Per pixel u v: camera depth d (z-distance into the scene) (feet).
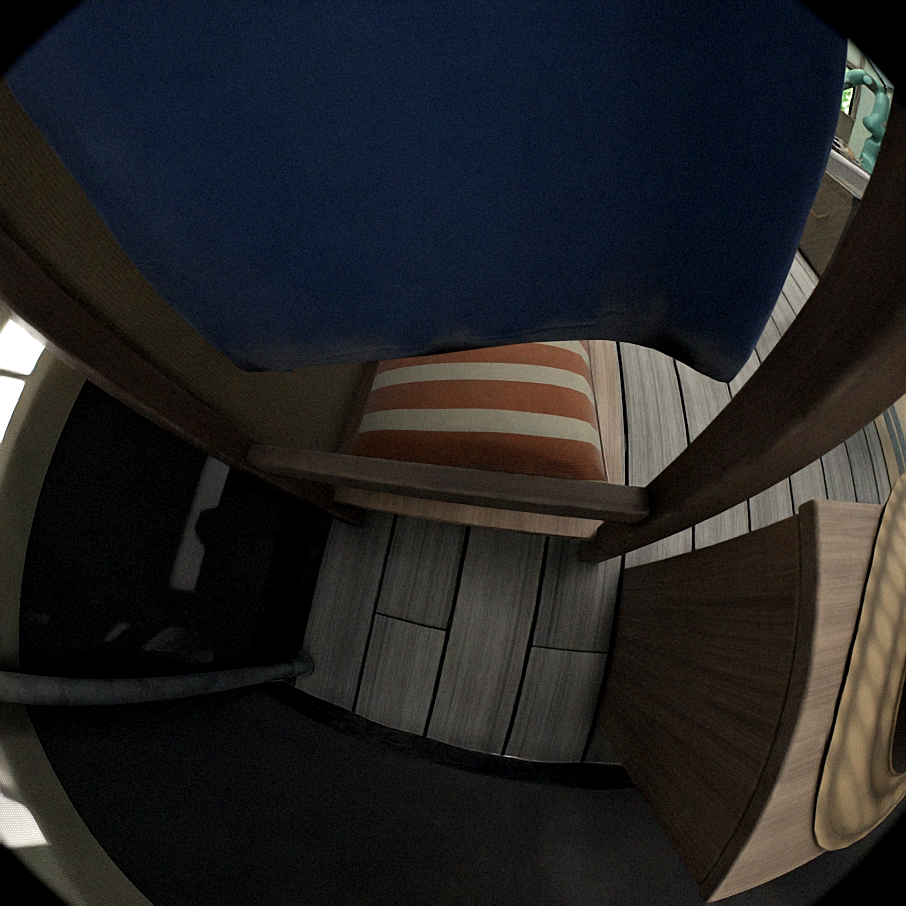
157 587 0.985
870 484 1.178
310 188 0.430
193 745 0.682
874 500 1.118
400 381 1.516
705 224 0.352
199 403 0.896
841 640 0.238
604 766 1.137
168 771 0.475
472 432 1.362
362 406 1.967
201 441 0.923
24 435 0.445
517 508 0.929
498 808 0.780
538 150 0.323
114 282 0.544
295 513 2.004
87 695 0.459
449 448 1.412
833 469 1.385
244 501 1.503
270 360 0.889
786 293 2.066
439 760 1.200
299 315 0.699
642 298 0.584
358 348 0.820
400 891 0.319
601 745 1.253
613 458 1.508
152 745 0.544
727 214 0.302
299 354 0.860
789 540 0.430
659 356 2.130
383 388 1.552
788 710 0.255
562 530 1.435
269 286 0.606
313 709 1.484
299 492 1.475
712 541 1.560
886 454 1.143
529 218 0.448
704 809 0.292
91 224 0.394
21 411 0.429
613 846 0.457
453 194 0.404
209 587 1.276
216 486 1.323
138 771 0.389
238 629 1.452
